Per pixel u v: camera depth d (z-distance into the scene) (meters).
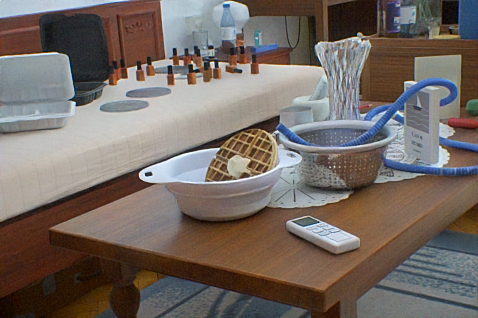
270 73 2.919
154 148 2.273
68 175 2.020
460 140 1.976
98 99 2.636
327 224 1.406
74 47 2.734
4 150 2.034
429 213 1.499
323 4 3.570
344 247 1.328
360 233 1.414
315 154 1.596
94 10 3.136
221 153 1.643
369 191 1.637
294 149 1.636
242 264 1.312
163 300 2.300
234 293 2.315
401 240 1.407
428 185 1.652
